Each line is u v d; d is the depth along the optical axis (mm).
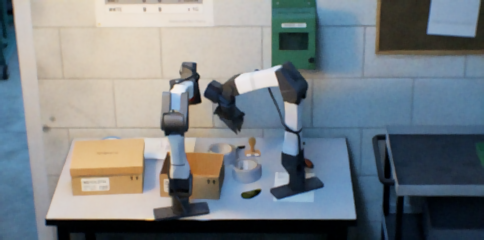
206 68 4231
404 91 4250
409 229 4321
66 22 4165
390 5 4088
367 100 4271
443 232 4051
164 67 4234
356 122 4313
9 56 6816
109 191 3947
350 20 4130
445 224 4336
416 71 4213
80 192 3944
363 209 4482
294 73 3801
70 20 4161
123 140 4078
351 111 4293
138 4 4123
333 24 4139
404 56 4187
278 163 4138
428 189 3861
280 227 3857
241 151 4226
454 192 3863
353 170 4405
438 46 4153
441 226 4329
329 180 4020
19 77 6834
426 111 4284
